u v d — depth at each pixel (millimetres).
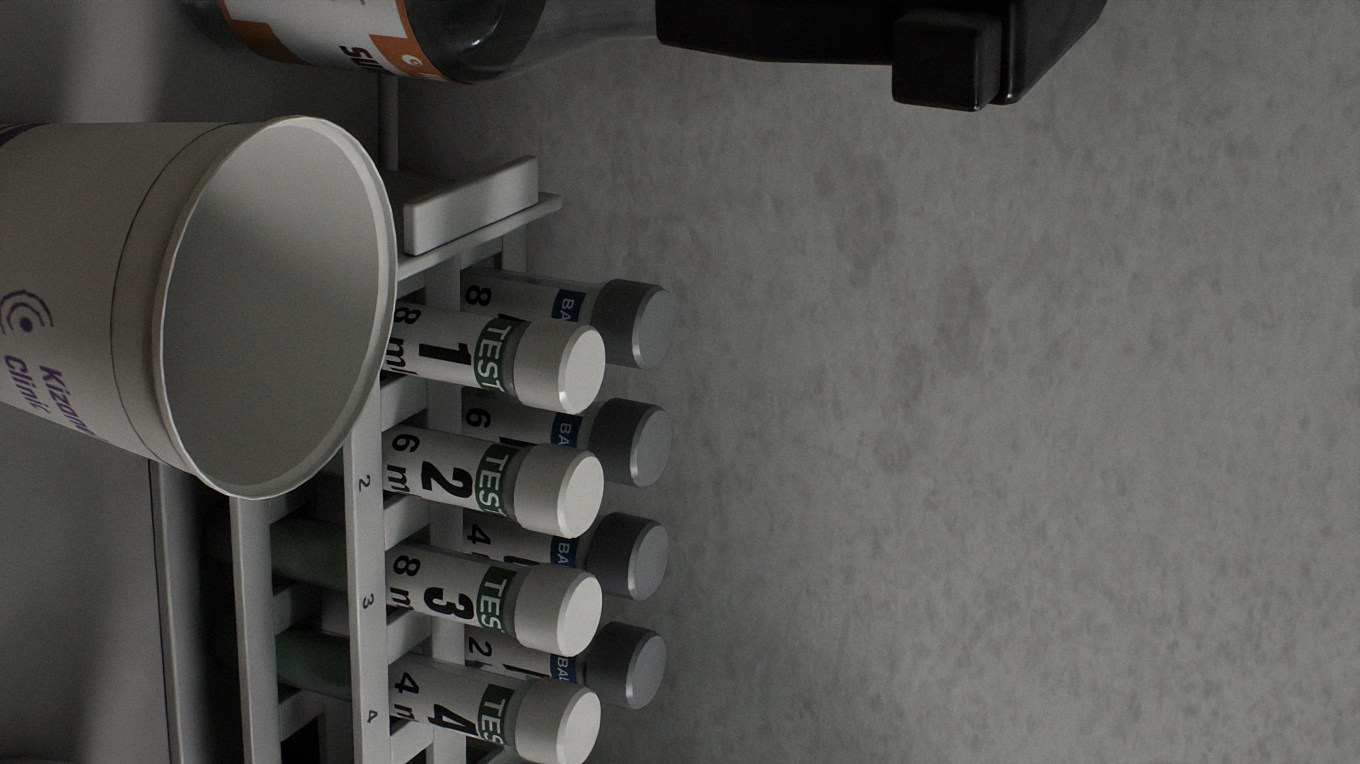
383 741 507
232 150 376
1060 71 484
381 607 496
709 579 564
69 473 477
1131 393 499
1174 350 491
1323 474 484
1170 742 520
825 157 516
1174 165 479
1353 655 493
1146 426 499
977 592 531
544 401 463
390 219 427
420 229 464
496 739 499
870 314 522
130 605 506
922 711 548
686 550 565
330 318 436
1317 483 485
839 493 540
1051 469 513
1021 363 509
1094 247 493
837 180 516
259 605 508
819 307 528
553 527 472
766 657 564
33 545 471
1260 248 476
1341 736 500
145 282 370
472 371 469
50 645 481
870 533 540
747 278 534
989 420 517
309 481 518
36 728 482
